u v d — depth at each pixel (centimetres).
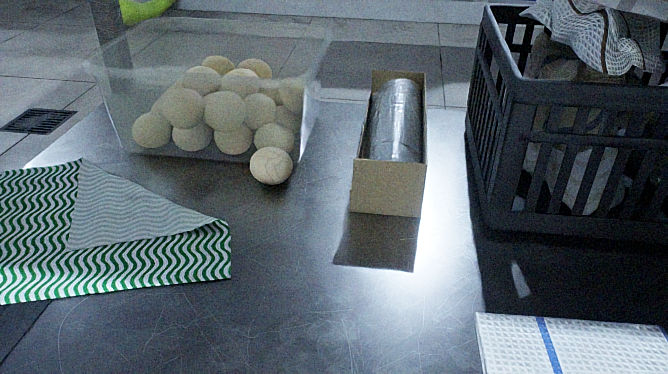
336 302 59.2
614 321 57.5
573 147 61.4
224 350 53.5
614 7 55.4
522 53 88.0
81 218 71.1
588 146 65.0
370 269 63.9
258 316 57.4
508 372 50.4
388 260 65.3
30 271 62.6
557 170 73.3
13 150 122.4
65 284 60.8
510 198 66.2
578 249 67.6
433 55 180.6
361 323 56.7
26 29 198.6
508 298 60.1
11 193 76.2
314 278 62.4
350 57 177.9
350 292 60.6
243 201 75.5
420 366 52.2
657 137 59.5
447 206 75.1
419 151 87.7
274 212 73.4
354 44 189.3
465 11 209.0
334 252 66.4
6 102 144.3
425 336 55.3
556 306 59.2
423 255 66.2
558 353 52.4
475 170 79.7
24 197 75.4
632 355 52.4
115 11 98.3
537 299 60.1
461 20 211.1
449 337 55.3
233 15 218.3
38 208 73.1
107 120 96.5
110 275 62.1
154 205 73.2
